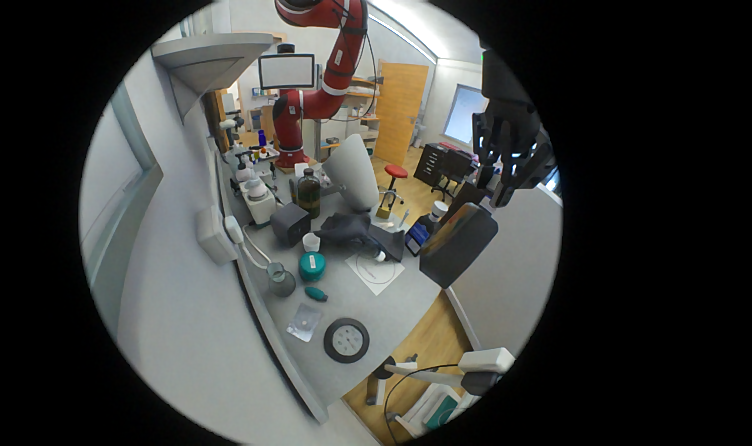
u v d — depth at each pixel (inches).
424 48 85.34
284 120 23.47
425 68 63.19
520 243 18.10
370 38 64.45
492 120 3.60
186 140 10.44
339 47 11.80
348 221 16.03
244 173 20.89
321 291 12.87
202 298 4.96
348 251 17.09
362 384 26.29
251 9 31.06
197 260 6.21
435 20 42.79
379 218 21.18
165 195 5.03
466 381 7.01
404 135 102.34
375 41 67.21
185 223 6.41
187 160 9.69
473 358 8.24
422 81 69.97
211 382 2.42
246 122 198.76
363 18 7.82
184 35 10.64
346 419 11.60
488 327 22.58
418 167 101.09
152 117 4.47
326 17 7.69
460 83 97.65
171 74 6.86
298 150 29.98
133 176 2.68
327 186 24.93
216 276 7.76
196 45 4.81
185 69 7.79
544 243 12.89
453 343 30.47
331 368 8.74
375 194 18.98
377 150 128.37
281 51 16.92
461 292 33.66
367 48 69.39
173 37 6.80
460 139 133.78
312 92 20.48
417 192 91.77
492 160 4.92
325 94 19.49
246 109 185.81
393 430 16.03
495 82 2.35
